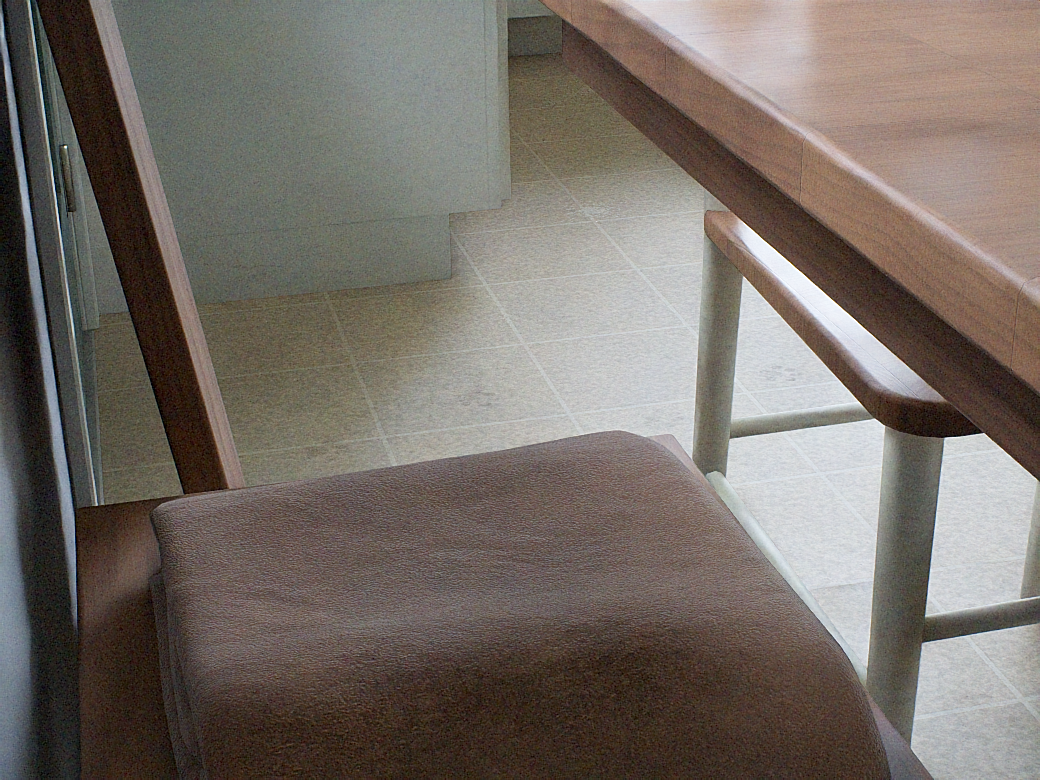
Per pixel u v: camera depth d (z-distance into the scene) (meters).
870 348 1.123
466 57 2.403
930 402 1.048
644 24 0.655
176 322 0.950
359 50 2.363
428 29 2.374
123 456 2.016
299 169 2.410
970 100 0.541
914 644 1.132
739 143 0.568
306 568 0.768
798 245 0.650
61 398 1.390
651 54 0.648
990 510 1.857
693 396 2.138
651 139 0.813
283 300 2.463
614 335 2.322
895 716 1.152
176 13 2.285
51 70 2.217
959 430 1.051
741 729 0.656
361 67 2.373
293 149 2.397
